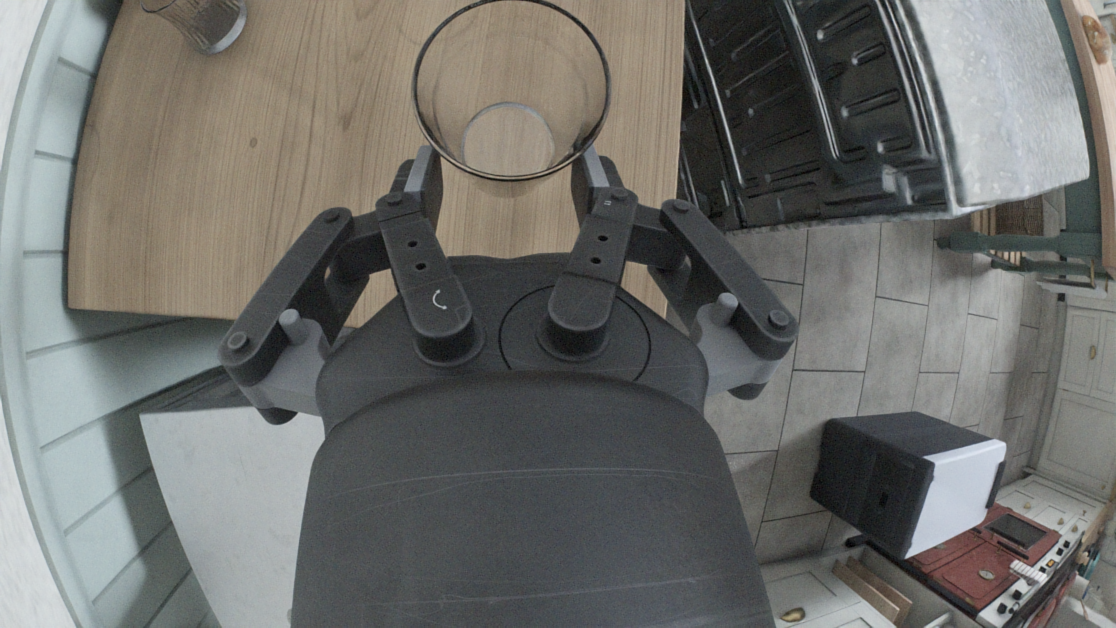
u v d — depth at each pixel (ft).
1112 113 2.201
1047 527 4.172
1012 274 5.843
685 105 3.507
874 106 1.803
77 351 0.861
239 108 0.856
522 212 1.054
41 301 0.671
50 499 0.636
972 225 4.496
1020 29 1.195
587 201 0.450
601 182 0.444
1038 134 1.264
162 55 0.755
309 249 0.336
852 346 4.976
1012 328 6.024
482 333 0.289
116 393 1.080
